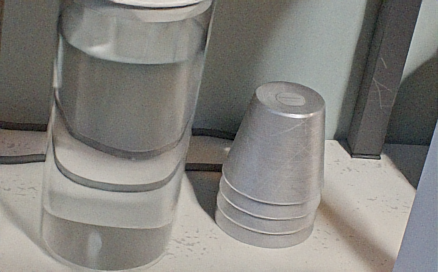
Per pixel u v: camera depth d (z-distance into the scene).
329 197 0.997
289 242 0.928
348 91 1.056
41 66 1.008
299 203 0.908
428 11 1.021
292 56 1.030
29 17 0.982
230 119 1.058
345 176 1.028
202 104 1.046
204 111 1.050
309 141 0.889
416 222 0.387
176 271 0.885
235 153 0.911
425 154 1.078
